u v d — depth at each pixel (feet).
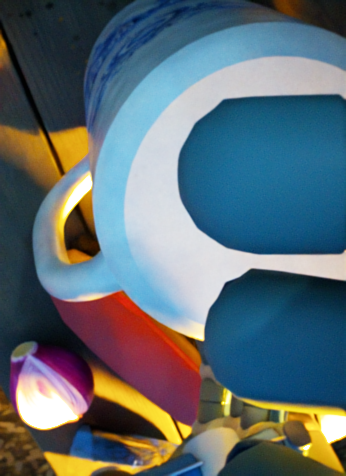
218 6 0.984
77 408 1.715
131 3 1.396
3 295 1.701
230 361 0.339
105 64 1.123
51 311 1.743
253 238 0.288
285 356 0.327
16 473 5.669
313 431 1.817
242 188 0.275
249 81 0.797
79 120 1.524
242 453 0.376
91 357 1.827
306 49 0.794
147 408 1.939
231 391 0.355
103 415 1.928
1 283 1.684
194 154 0.289
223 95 0.801
